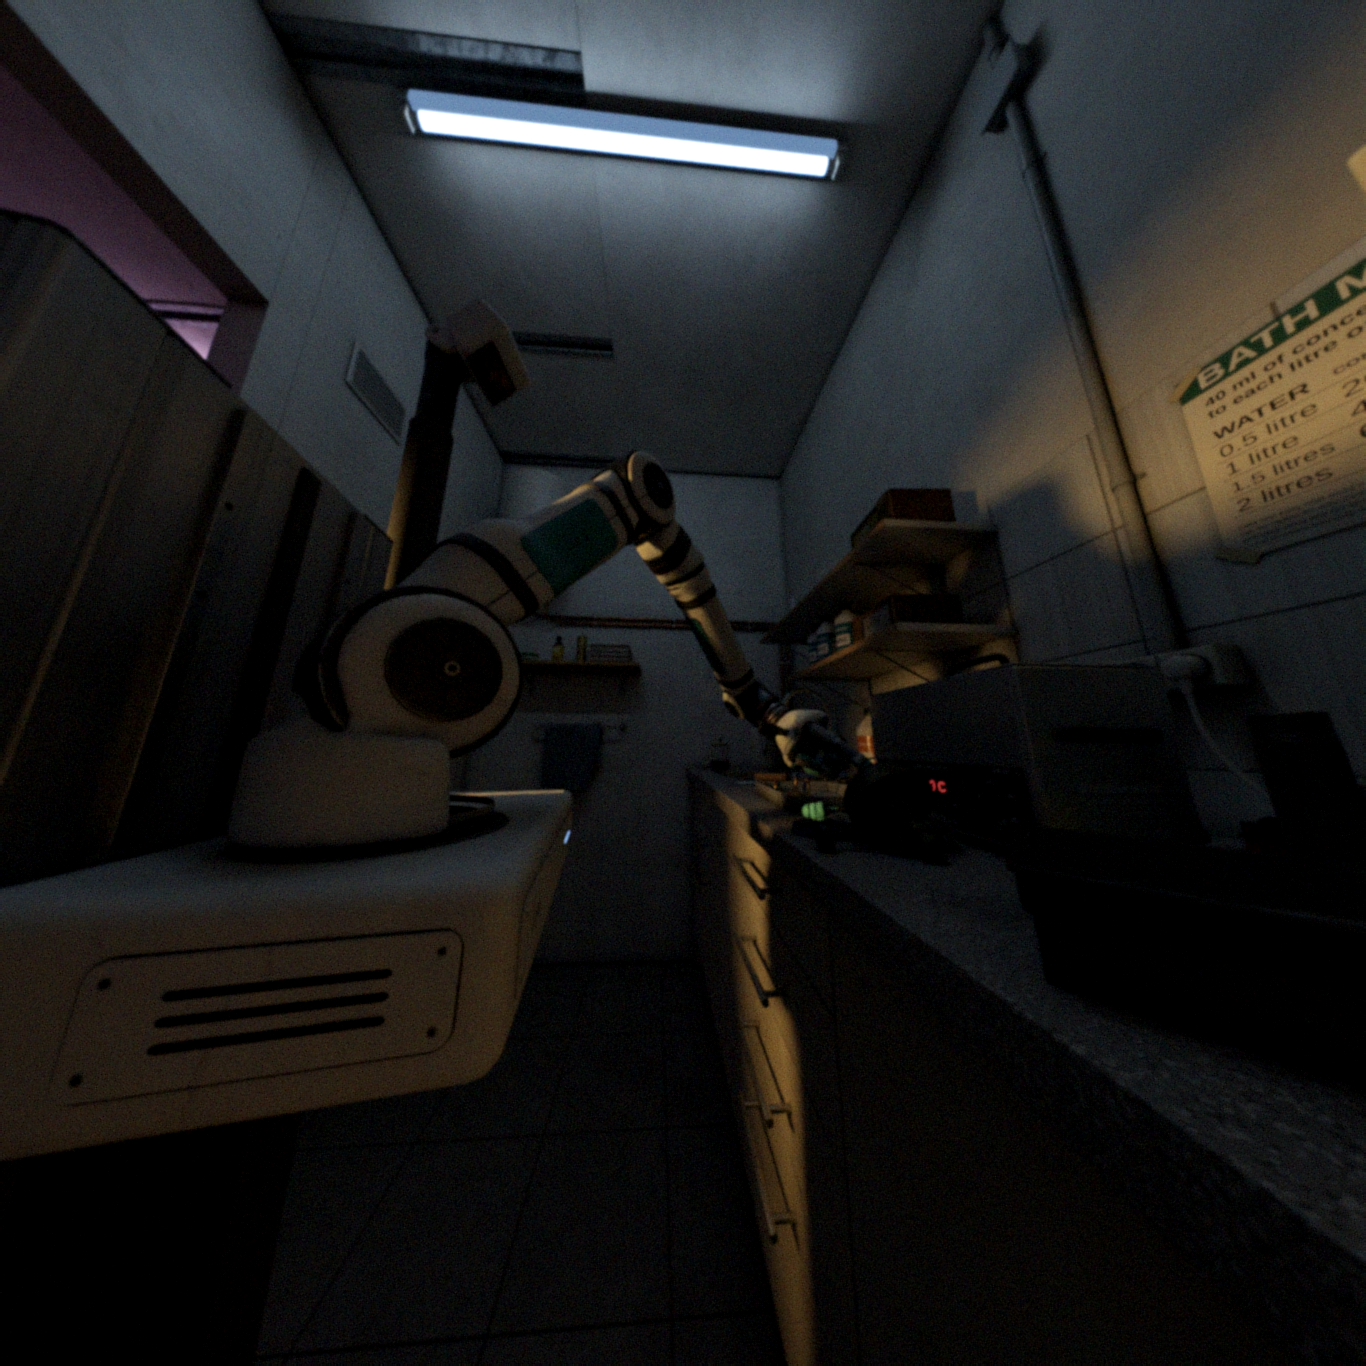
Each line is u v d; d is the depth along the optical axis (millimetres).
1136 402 588
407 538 438
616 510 410
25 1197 155
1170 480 546
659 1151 912
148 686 192
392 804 190
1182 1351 138
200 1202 227
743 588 2149
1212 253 511
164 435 194
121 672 182
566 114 973
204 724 221
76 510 164
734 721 1976
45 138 1040
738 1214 791
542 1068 1142
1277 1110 119
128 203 1165
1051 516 711
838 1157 387
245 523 239
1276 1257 96
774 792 734
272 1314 648
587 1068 1144
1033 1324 191
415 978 142
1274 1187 98
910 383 1129
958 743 453
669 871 1795
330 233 1036
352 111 991
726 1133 956
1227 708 487
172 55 699
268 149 871
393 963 142
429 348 508
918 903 273
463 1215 785
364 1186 835
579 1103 1032
